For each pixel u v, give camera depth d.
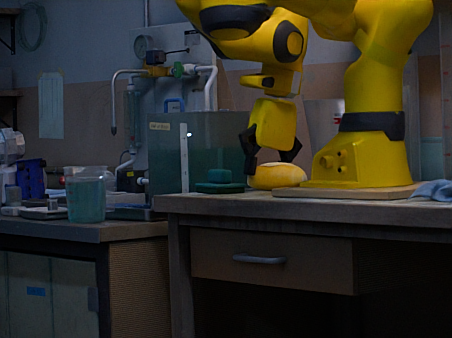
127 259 2.497
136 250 2.513
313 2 2.117
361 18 2.266
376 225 2.065
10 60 4.013
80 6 3.692
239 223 2.330
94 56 3.641
